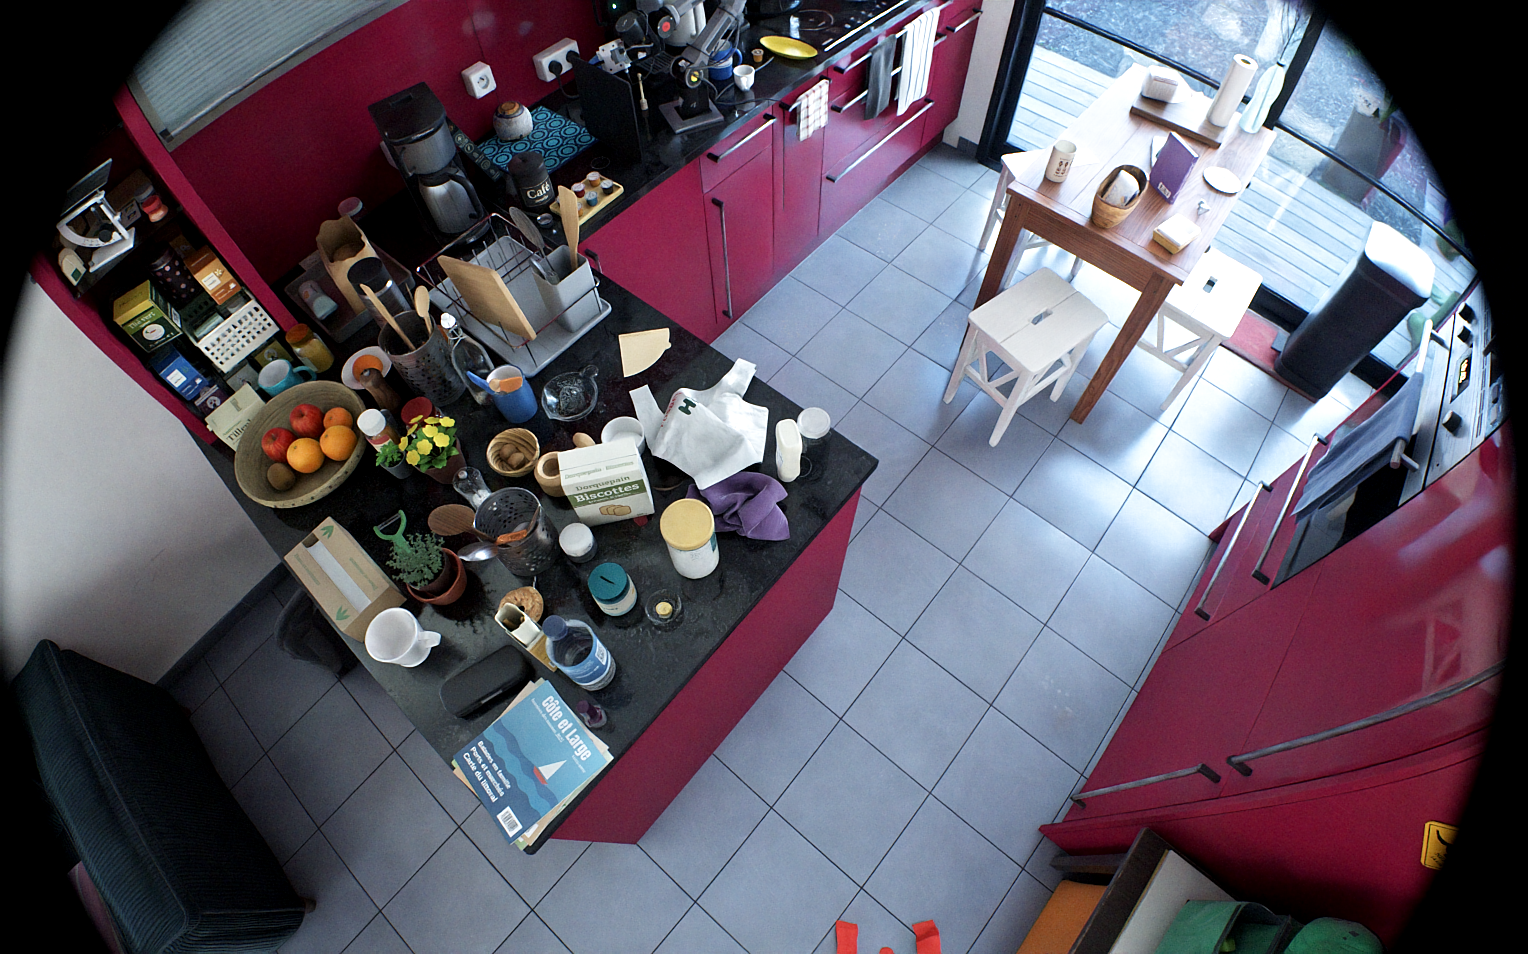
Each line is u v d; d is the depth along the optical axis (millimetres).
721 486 1309
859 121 2456
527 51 1862
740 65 2046
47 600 1583
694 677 1291
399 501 1371
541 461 1329
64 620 1661
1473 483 855
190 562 1950
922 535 2298
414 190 1647
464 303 1609
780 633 1723
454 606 1264
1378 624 936
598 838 1468
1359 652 944
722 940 1778
